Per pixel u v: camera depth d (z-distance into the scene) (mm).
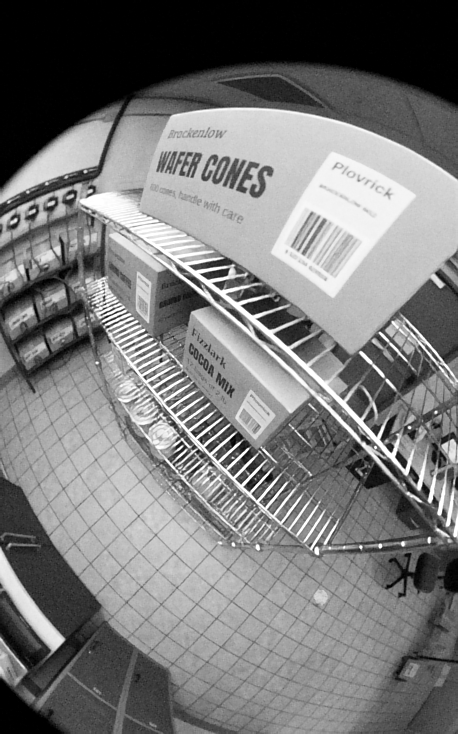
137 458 1718
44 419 1372
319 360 509
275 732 862
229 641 1355
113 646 778
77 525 1244
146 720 298
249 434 535
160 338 1081
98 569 1187
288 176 139
